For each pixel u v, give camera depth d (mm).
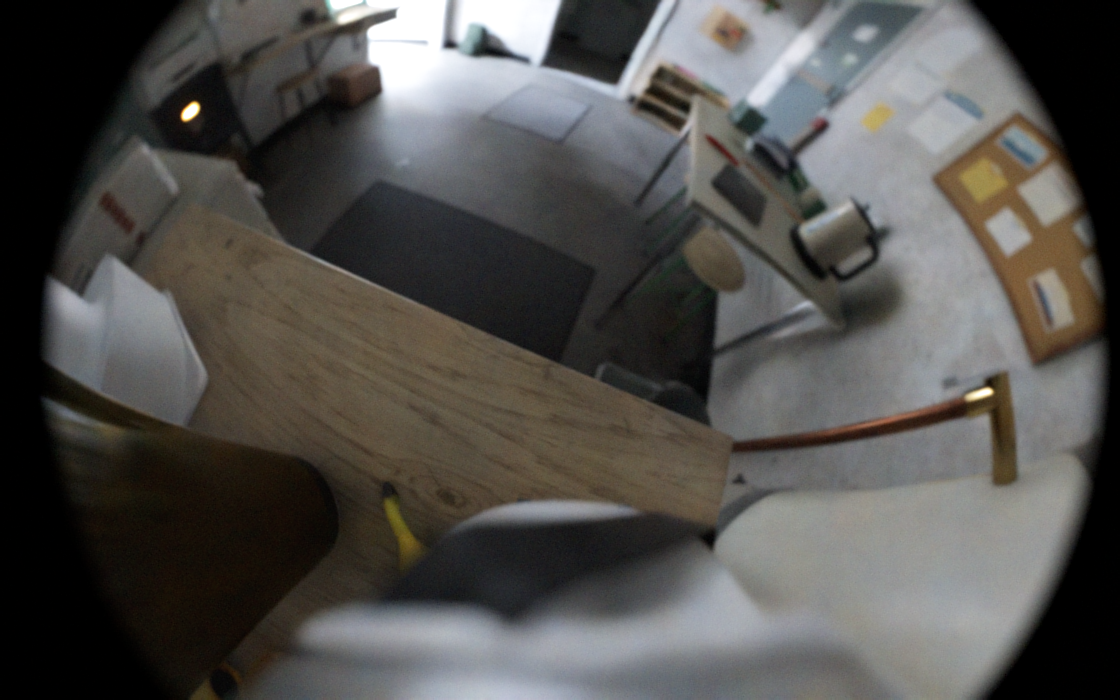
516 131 1483
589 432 162
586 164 1547
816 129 781
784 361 819
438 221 1126
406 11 1269
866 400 486
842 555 151
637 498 158
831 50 615
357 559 102
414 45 1684
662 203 1640
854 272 495
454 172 1241
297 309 126
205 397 86
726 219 518
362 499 114
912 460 315
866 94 477
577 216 1373
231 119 414
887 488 198
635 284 880
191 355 82
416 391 140
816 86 778
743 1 838
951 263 279
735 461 862
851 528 170
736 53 1323
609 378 1113
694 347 1344
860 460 446
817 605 129
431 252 1073
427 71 1526
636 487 160
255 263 120
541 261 1216
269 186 875
